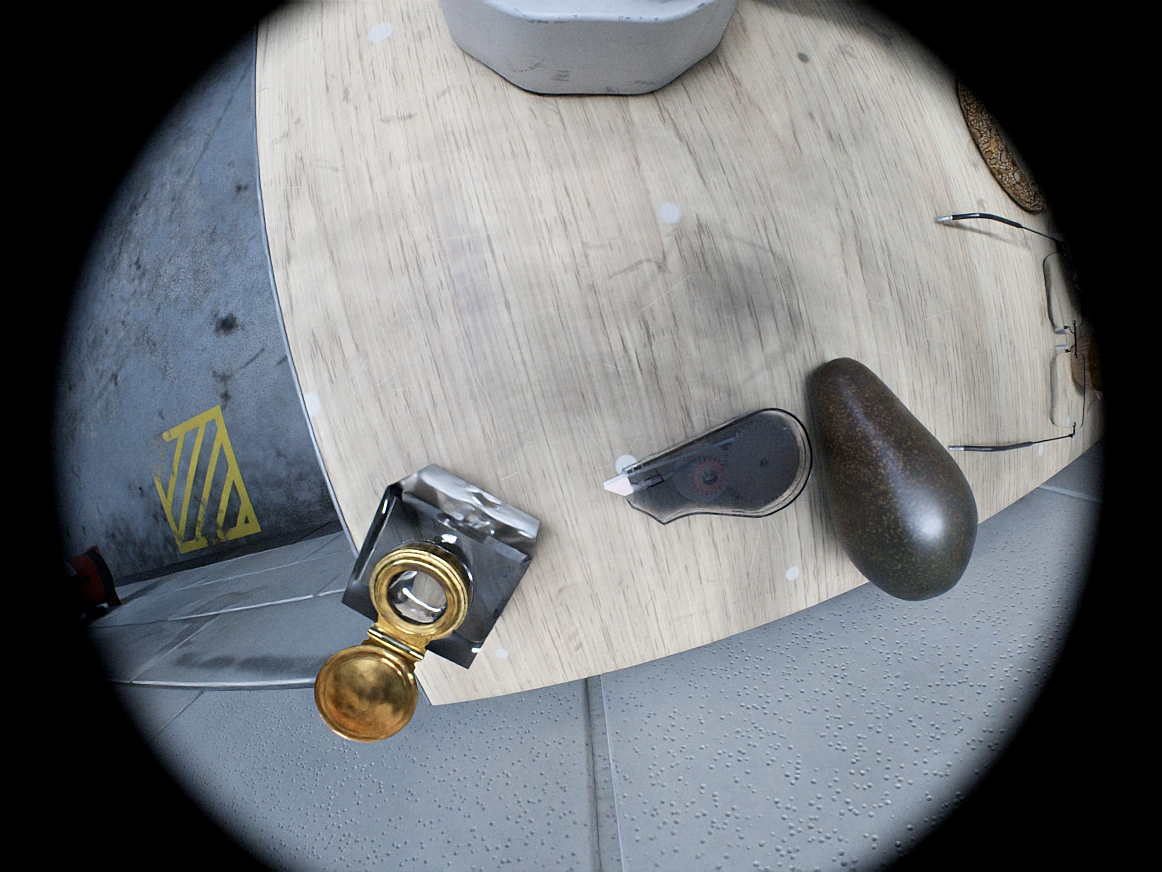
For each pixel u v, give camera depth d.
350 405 0.163
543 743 0.170
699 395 0.167
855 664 0.156
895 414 0.128
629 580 0.179
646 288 0.160
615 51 0.117
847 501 0.137
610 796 0.135
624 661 0.185
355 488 0.169
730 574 0.180
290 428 1.029
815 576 0.182
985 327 0.165
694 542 0.177
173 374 0.987
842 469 0.139
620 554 0.177
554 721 0.184
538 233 0.155
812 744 0.126
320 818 0.131
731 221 0.156
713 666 0.193
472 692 0.186
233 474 1.042
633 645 0.184
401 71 0.140
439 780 0.155
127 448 1.015
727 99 0.146
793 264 0.159
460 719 0.199
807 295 0.161
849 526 0.137
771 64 0.143
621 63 0.124
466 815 0.133
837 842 0.082
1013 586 0.145
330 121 0.142
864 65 0.141
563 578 0.178
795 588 0.182
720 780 0.126
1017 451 0.177
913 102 0.144
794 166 0.152
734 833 0.101
